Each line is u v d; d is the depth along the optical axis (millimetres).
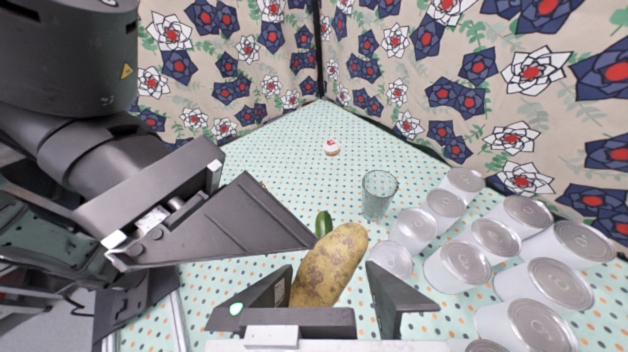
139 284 473
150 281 485
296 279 173
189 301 470
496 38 426
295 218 135
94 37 82
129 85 112
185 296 478
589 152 392
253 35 712
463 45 472
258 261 512
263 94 874
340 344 77
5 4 72
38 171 989
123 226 90
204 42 623
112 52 91
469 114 536
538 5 356
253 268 502
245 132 895
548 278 330
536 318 300
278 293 139
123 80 106
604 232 438
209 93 737
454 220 429
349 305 426
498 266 441
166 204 112
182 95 676
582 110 374
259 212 126
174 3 542
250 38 716
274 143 831
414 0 511
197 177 118
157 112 663
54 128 108
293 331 79
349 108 922
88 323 1095
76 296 1201
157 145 135
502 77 438
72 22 74
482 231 393
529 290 337
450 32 472
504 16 401
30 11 76
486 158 555
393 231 457
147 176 100
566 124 400
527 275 339
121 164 115
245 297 107
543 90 399
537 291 324
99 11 77
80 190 115
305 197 629
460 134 578
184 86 662
